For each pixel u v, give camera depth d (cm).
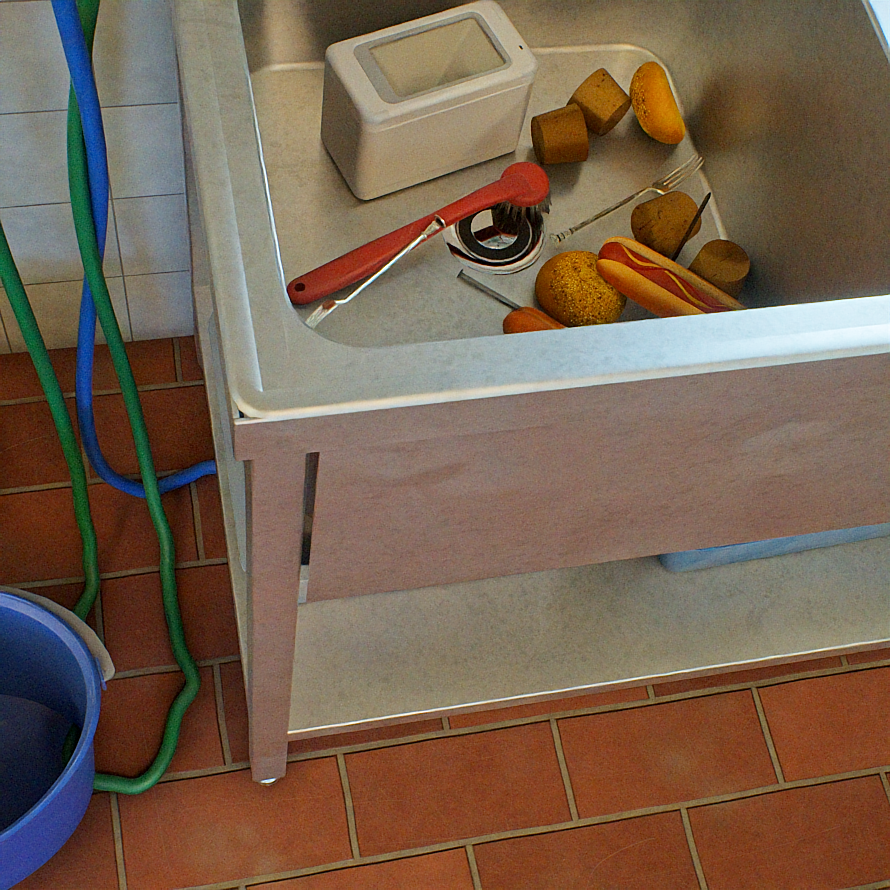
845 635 150.5
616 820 158.0
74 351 178.3
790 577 153.1
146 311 174.6
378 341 112.0
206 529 168.8
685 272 113.7
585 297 112.6
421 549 97.9
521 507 94.7
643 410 83.6
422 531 95.1
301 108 122.5
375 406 76.9
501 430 83.7
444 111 112.6
